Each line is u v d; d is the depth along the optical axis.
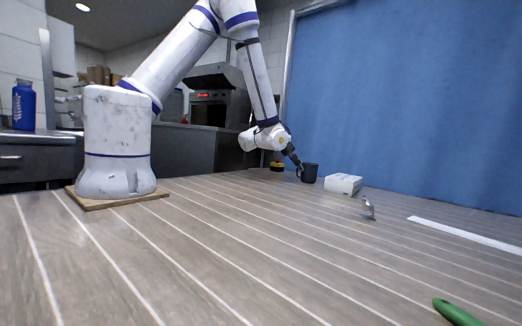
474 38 0.892
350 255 0.404
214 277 0.305
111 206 0.517
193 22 0.765
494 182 0.871
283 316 0.250
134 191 0.576
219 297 0.269
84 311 0.235
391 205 0.798
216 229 0.457
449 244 0.505
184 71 0.789
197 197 0.662
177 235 0.414
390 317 0.267
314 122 1.318
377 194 0.965
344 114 1.206
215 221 0.498
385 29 1.073
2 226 0.394
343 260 0.384
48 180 0.970
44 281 0.273
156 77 0.720
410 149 1.021
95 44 5.635
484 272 0.402
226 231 0.453
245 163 2.842
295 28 1.356
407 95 1.033
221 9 0.743
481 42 0.883
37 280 0.274
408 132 1.027
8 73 1.217
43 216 0.442
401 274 0.360
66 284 0.270
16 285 0.265
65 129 2.835
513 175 0.847
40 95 1.319
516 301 0.333
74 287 0.266
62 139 0.974
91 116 0.517
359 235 0.499
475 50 0.893
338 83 1.232
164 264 0.323
